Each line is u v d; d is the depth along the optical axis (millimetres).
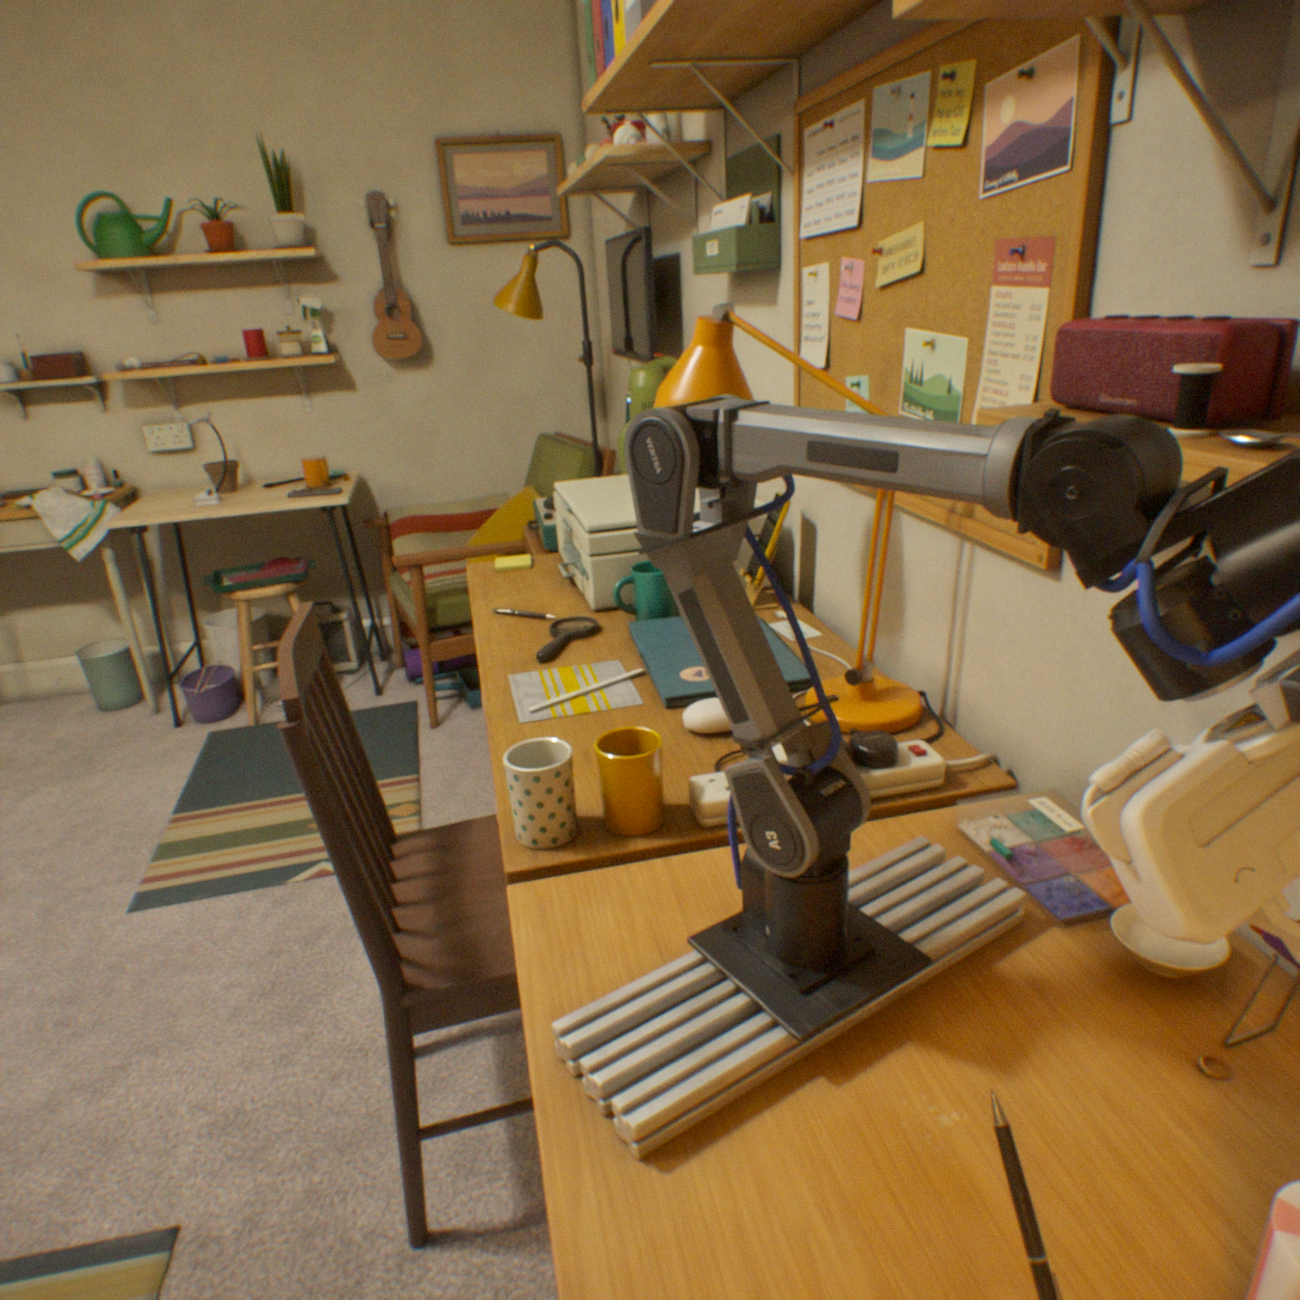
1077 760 958
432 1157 1481
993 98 922
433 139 3076
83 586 3353
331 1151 1504
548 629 1584
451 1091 1603
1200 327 609
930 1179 582
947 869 830
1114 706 890
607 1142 623
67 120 2856
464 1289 1280
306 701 1208
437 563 3241
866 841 932
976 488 494
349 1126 1548
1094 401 706
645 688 1324
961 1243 543
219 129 2945
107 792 2711
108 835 2482
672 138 2118
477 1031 1730
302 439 3328
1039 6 652
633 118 2456
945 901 805
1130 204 782
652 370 2032
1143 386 656
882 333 1221
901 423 535
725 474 616
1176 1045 668
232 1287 1304
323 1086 1631
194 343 3147
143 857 2368
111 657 3205
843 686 1228
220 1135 1548
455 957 1240
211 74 2889
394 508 3280
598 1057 653
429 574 3125
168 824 2508
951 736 1129
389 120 3031
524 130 3122
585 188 2351
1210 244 708
